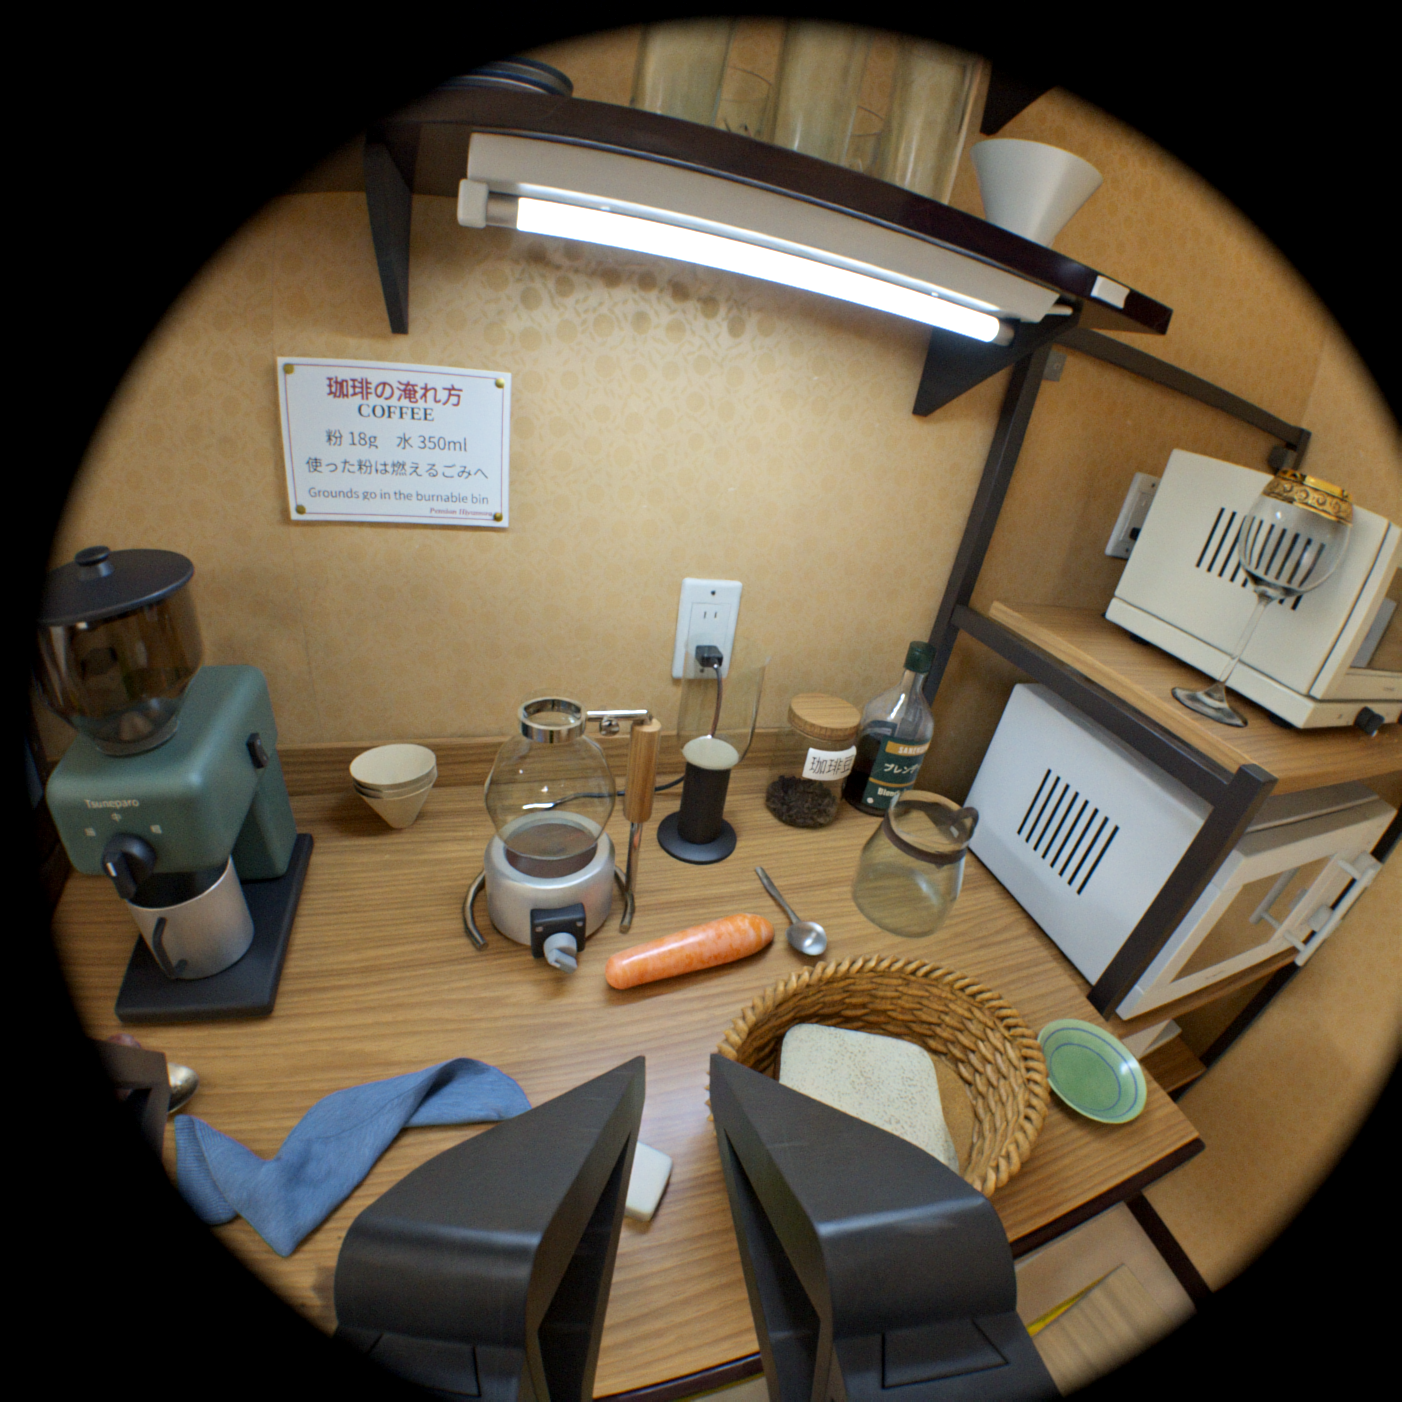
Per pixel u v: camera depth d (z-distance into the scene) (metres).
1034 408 0.709
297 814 0.615
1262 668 0.559
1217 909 0.585
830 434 0.648
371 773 0.610
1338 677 0.506
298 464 0.491
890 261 0.379
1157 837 0.628
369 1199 0.345
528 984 0.505
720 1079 0.115
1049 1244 0.401
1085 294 0.407
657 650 0.715
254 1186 0.308
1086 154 0.556
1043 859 0.774
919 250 0.374
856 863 0.709
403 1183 0.063
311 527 0.527
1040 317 0.432
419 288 0.461
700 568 0.679
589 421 0.564
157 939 0.366
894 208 0.341
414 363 0.490
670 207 0.327
